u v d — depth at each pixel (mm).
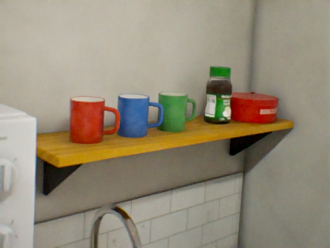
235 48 1575
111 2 1209
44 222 1144
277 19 1561
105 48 1214
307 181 1497
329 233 1446
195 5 1420
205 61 1481
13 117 684
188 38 1417
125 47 1258
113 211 1105
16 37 1046
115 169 1285
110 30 1218
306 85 1489
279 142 1571
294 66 1519
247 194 1679
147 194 1378
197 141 1201
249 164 1667
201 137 1209
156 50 1335
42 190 1137
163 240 1438
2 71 1033
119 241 1316
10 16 1031
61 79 1136
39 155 986
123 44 1252
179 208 1470
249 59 1635
